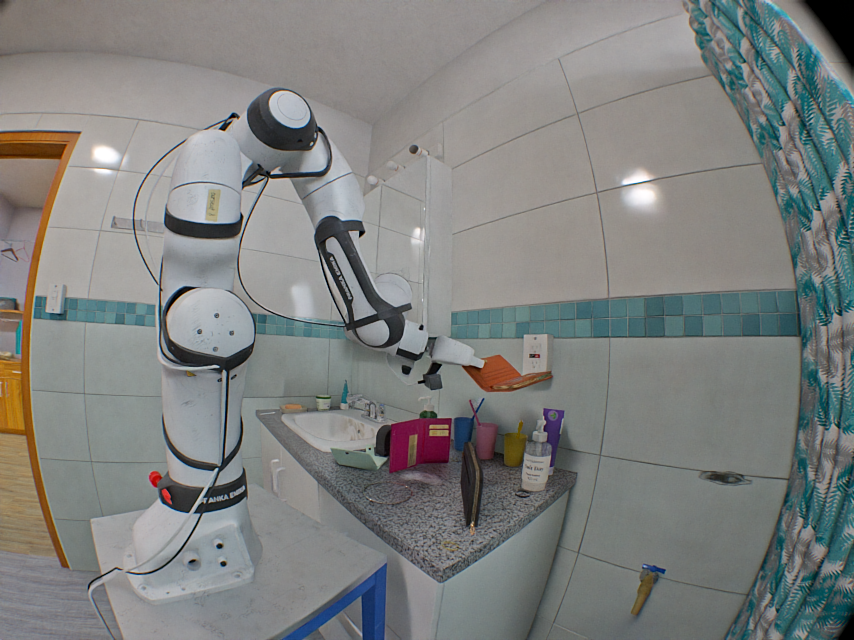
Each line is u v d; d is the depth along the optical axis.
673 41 0.349
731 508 0.334
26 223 1.617
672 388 0.503
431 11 0.834
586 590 0.565
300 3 0.754
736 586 0.251
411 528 0.458
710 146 0.378
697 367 0.458
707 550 0.349
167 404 0.288
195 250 0.308
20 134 0.432
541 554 0.603
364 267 0.492
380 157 1.605
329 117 1.532
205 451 0.304
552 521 0.621
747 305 0.362
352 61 1.163
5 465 0.927
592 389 0.668
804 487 0.156
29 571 0.407
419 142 1.278
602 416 0.638
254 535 0.360
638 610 0.369
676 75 0.388
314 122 0.369
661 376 0.527
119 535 0.283
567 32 0.637
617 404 0.610
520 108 0.827
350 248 0.472
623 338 0.610
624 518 0.543
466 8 0.796
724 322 0.409
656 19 0.355
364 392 1.524
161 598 0.202
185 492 0.285
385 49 1.084
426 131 1.234
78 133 0.667
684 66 0.358
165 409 0.293
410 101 1.400
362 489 0.608
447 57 1.119
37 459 0.619
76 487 0.725
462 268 1.047
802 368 0.238
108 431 0.865
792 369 0.268
